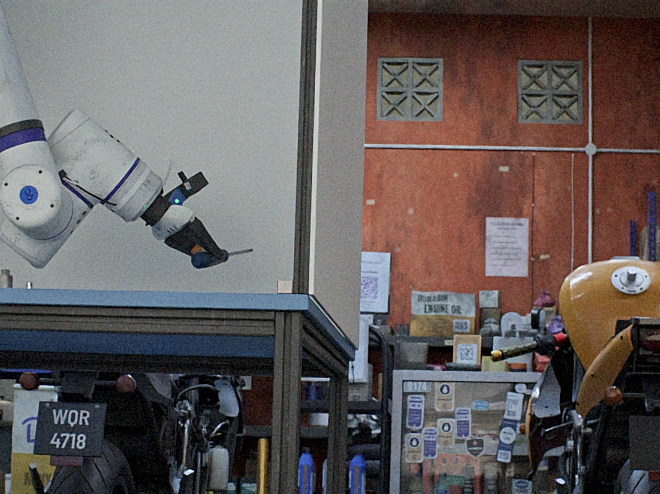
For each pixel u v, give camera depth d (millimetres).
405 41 9988
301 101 2085
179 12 3058
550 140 9843
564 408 5222
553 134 9846
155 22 3059
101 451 3479
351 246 2707
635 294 4314
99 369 2936
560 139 9839
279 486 2033
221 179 3008
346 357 2853
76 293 2075
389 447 6716
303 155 2080
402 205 9854
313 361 2508
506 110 9886
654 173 9771
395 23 10008
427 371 6347
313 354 2456
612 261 4423
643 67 9862
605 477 4131
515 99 9891
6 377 6944
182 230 2723
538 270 9743
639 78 9855
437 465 8083
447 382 6342
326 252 2229
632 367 3700
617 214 9754
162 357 2930
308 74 2094
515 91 9898
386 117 9945
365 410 6329
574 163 9813
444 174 9861
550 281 9729
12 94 2544
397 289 9788
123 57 3054
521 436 6357
